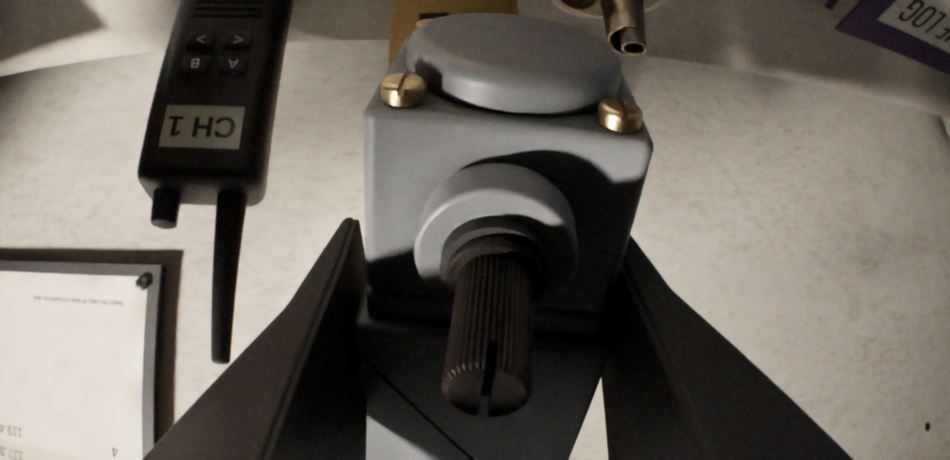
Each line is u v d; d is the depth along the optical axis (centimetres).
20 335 27.4
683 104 38.2
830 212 37.2
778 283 34.8
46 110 32.8
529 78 7.6
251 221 32.3
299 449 7.3
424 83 7.8
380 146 7.9
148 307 29.3
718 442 6.1
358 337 9.9
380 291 9.6
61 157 31.9
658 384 7.5
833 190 37.9
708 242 35.1
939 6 20.3
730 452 5.9
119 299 29.1
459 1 24.3
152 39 29.1
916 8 21.0
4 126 32.0
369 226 8.8
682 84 38.8
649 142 7.7
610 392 10.3
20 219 30.2
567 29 9.6
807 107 40.0
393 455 12.1
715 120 38.2
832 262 35.9
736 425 6.3
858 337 34.4
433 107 7.8
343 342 9.7
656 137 37.0
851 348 34.0
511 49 8.3
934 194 39.8
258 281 31.3
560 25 9.7
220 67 23.1
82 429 26.4
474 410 6.3
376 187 8.3
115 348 28.2
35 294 28.3
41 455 25.4
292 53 36.0
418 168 8.1
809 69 33.8
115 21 26.8
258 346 8.0
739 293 34.3
